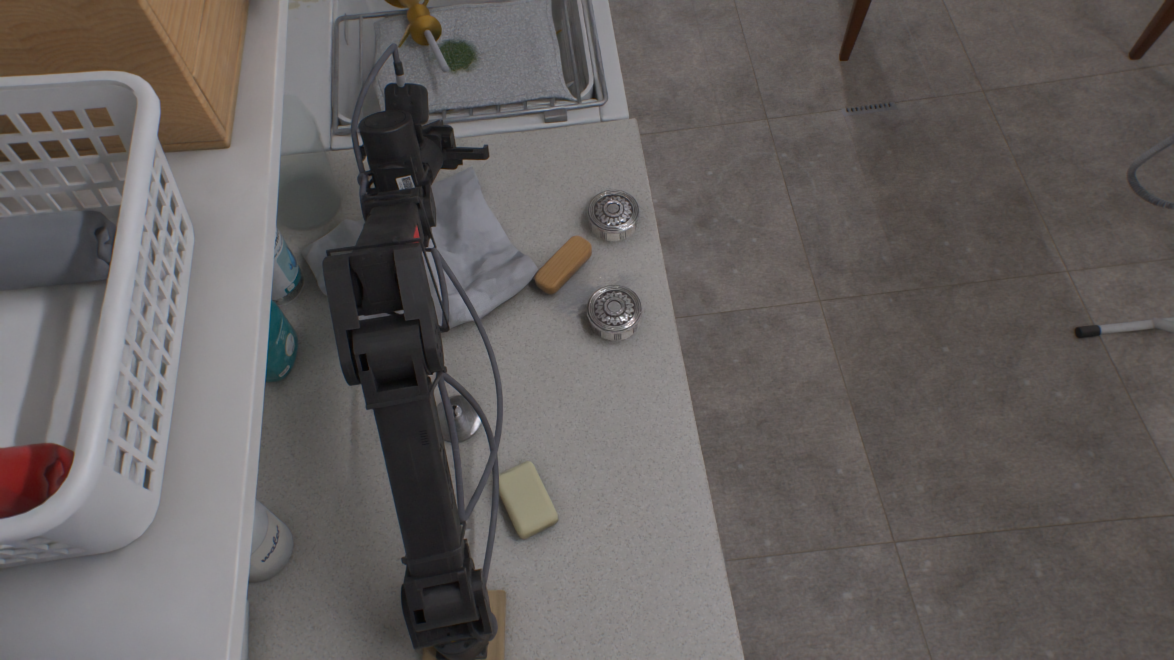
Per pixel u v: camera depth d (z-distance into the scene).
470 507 0.883
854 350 2.109
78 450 0.397
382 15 1.431
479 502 1.027
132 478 0.502
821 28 2.643
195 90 0.578
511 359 1.119
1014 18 2.624
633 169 1.266
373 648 0.952
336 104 1.336
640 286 1.167
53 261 0.537
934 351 2.100
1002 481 1.939
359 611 0.972
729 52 2.612
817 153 2.411
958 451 1.975
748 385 2.073
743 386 2.072
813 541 1.886
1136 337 2.099
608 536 1.001
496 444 0.950
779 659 1.774
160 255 0.517
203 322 0.556
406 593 0.821
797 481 1.953
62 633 0.466
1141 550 1.861
